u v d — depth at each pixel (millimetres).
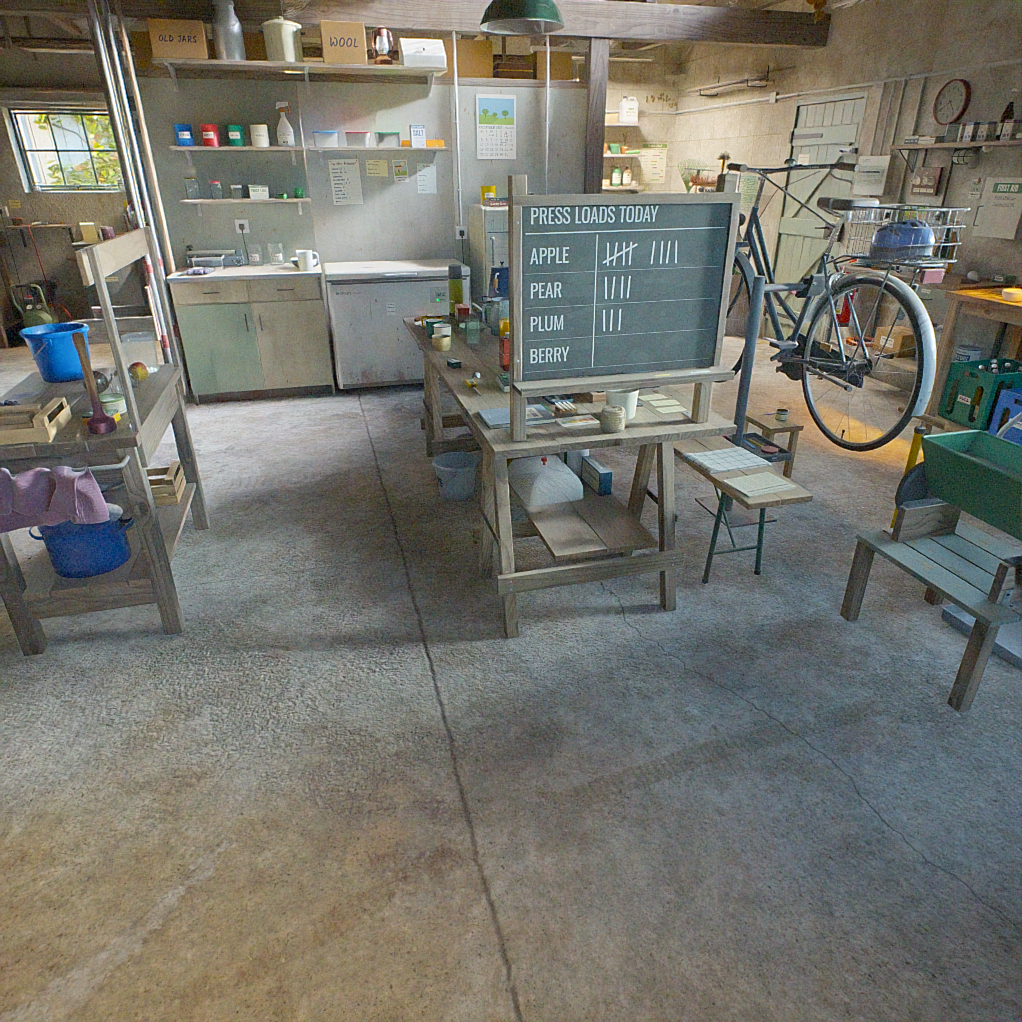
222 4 4292
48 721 2101
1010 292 3638
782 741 2018
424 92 4980
